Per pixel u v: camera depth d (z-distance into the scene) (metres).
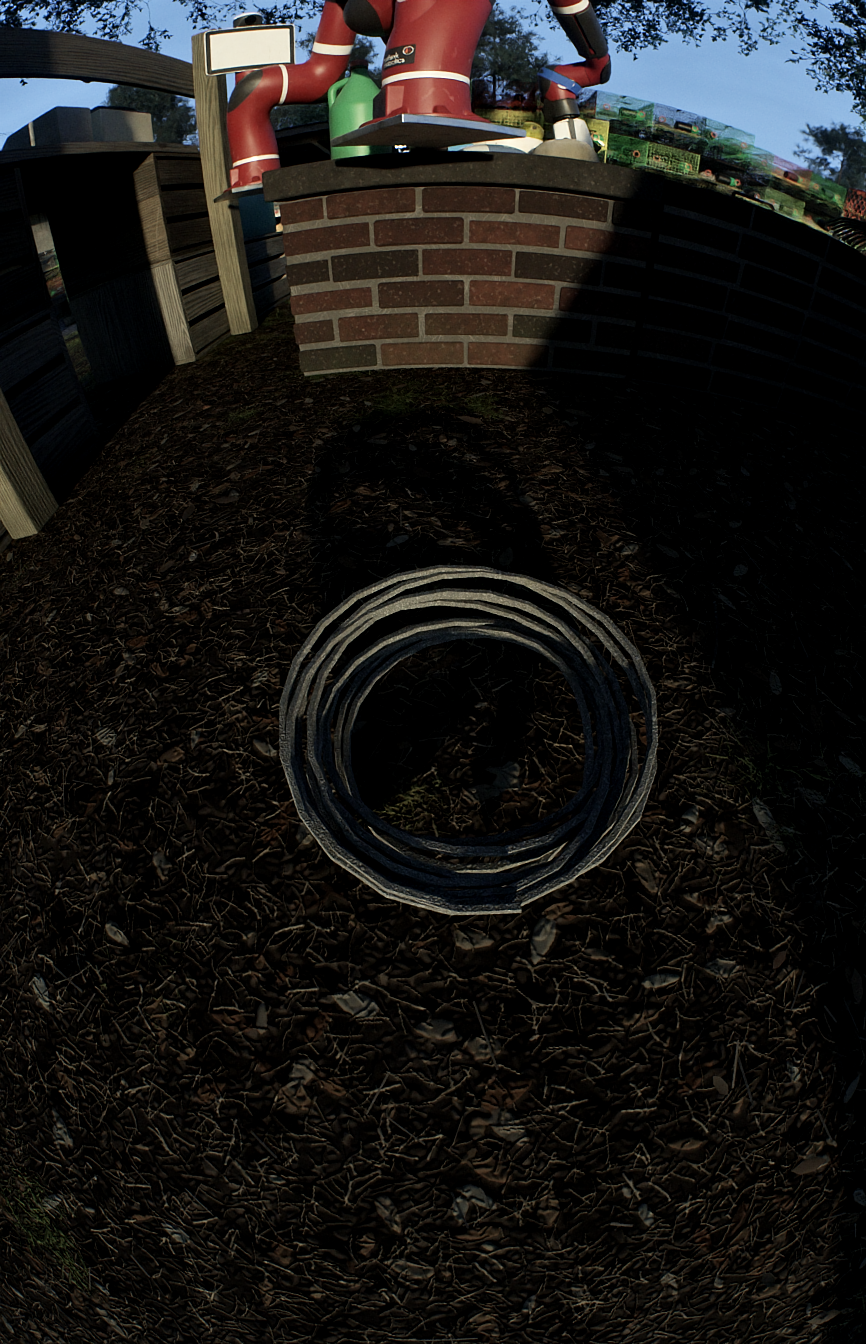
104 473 0.718
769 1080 0.232
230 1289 0.120
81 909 0.290
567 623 0.486
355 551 0.547
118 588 0.515
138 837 0.335
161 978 0.270
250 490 0.637
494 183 0.604
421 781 0.381
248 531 0.575
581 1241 0.170
